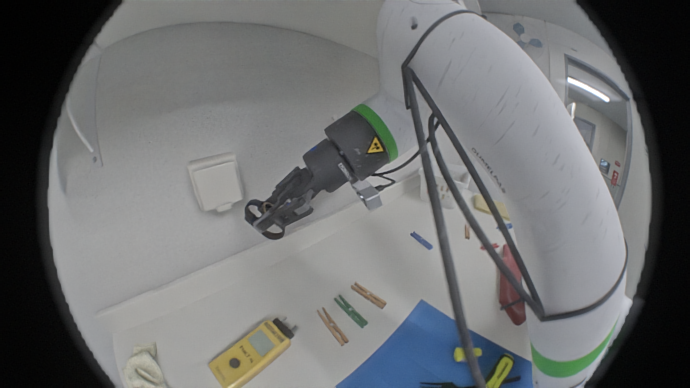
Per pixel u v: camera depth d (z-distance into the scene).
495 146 0.091
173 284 0.189
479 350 0.158
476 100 0.086
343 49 0.301
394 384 0.148
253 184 0.289
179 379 0.089
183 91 0.152
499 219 0.085
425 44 0.093
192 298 0.217
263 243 0.317
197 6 0.078
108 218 0.106
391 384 0.148
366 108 0.213
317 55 0.271
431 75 0.104
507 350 0.151
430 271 0.337
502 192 0.106
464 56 0.077
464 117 0.101
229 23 0.145
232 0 0.097
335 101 0.347
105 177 0.094
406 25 0.095
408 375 0.158
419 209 0.581
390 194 0.604
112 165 0.101
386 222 0.506
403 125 0.210
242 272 0.289
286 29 0.208
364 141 0.211
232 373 0.125
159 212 0.177
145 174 0.148
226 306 0.234
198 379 0.106
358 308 0.264
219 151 0.226
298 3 0.137
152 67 0.100
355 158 0.216
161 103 0.135
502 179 0.099
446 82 0.097
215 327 0.193
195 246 0.236
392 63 0.136
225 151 0.233
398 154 0.240
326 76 0.306
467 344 0.050
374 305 0.270
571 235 0.053
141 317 0.132
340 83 0.336
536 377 0.052
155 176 0.161
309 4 0.142
